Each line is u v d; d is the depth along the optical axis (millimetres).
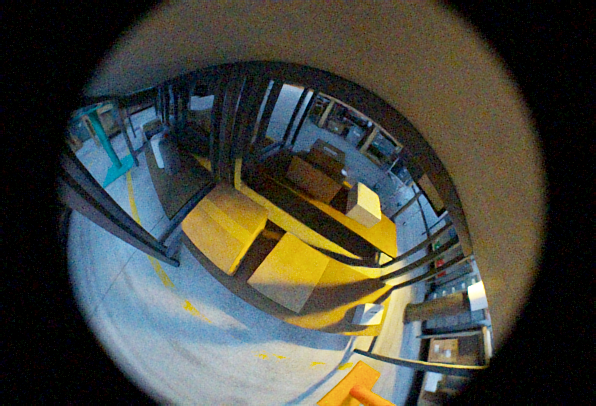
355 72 106
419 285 947
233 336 309
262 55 127
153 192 519
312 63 143
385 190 1954
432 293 709
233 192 497
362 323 378
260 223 471
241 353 239
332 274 608
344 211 927
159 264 326
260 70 207
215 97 301
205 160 963
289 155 1098
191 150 955
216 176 655
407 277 978
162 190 446
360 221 894
